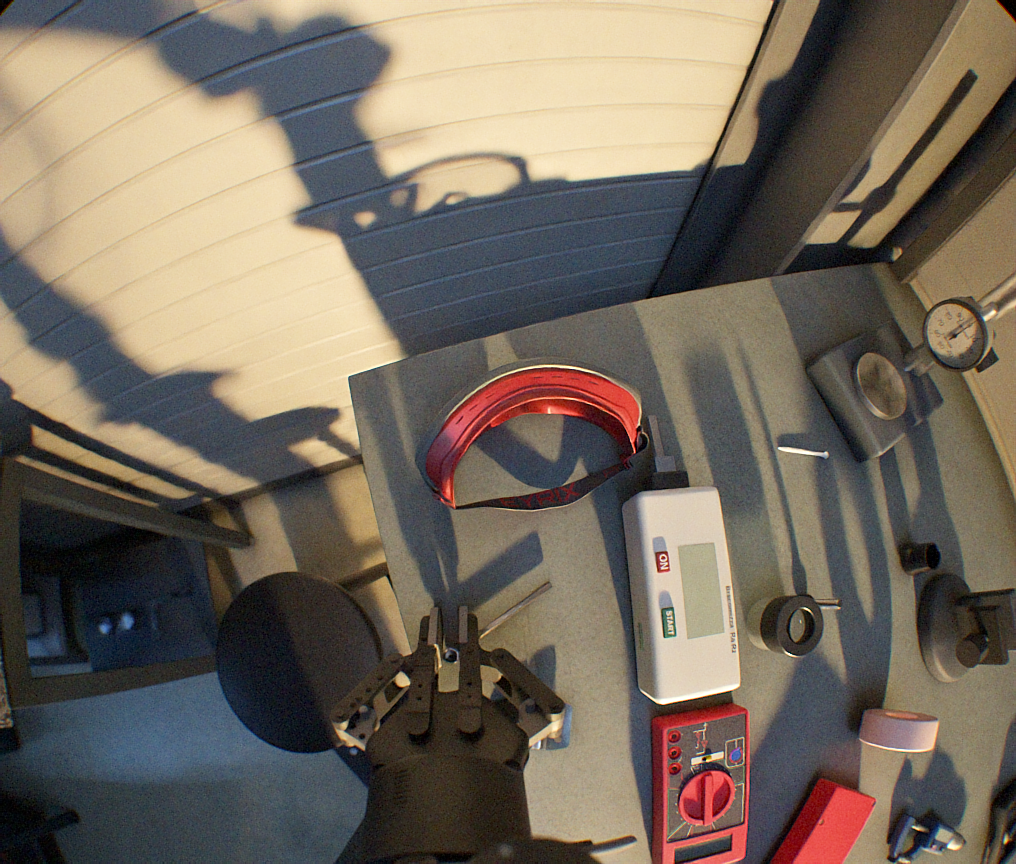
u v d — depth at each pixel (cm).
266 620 56.8
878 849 21.5
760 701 27.4
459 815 13.0
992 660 20.6
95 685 43.3
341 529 115.4
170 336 50.8
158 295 43.6
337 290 56.7
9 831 54.3
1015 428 30.1
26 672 32.0
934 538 31.2
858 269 41.7
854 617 29.2
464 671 22.3
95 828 76.9
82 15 12.9
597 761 26.4
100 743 89.0
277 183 37.7
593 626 29.6
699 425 34.6
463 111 37.2
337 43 26.3
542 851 9.1
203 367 59.9
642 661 26.9
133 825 80.4
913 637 28.3
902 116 22.5
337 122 33.9
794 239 51.3
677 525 27.4
